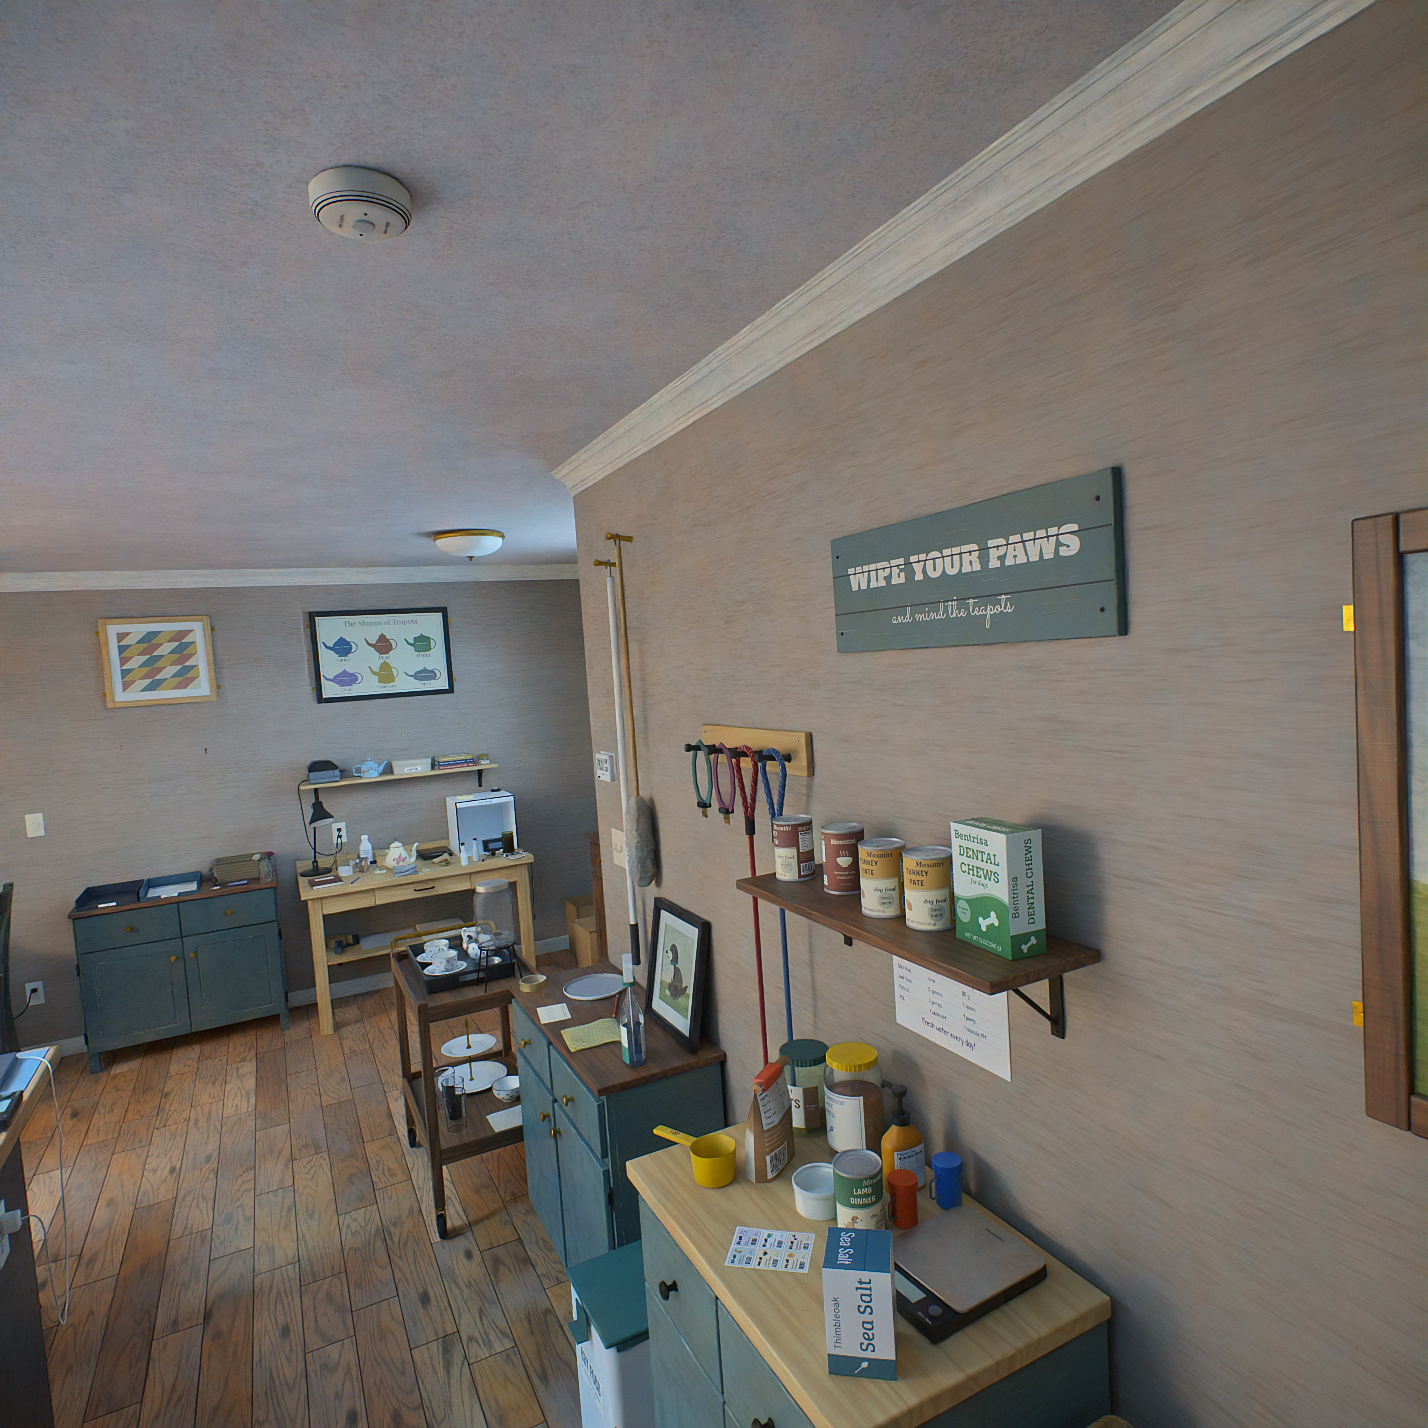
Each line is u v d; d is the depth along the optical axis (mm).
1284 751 974
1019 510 1254
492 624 5561
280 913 5064
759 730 1968
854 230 1414
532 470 2958
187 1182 3346
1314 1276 997
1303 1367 1018
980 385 1322
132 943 4418
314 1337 2507
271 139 1076
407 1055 3438
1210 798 1056
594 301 1620
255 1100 3975
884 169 1239
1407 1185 904
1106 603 1140
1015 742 1323
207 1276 2800
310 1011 5013
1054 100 1100
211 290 1470
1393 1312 927
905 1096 1643
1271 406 954
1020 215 1222
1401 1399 927
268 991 4696
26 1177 3460
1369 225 858
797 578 1810
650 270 1507
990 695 1360
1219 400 1004
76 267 1360
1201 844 1072
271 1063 4355
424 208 1258
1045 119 1123
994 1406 1149
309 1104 3902
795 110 1090
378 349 1782
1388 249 846
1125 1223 1223
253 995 4665
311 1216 3079
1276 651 973
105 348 1682
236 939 4625
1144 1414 1223
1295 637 953
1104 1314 1227
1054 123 1116
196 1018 4550
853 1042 1647
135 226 1253
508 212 1285
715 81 1024
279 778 5044
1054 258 1185
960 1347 1162
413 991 3084
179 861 4835
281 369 1857
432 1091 2873
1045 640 1235
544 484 3196
